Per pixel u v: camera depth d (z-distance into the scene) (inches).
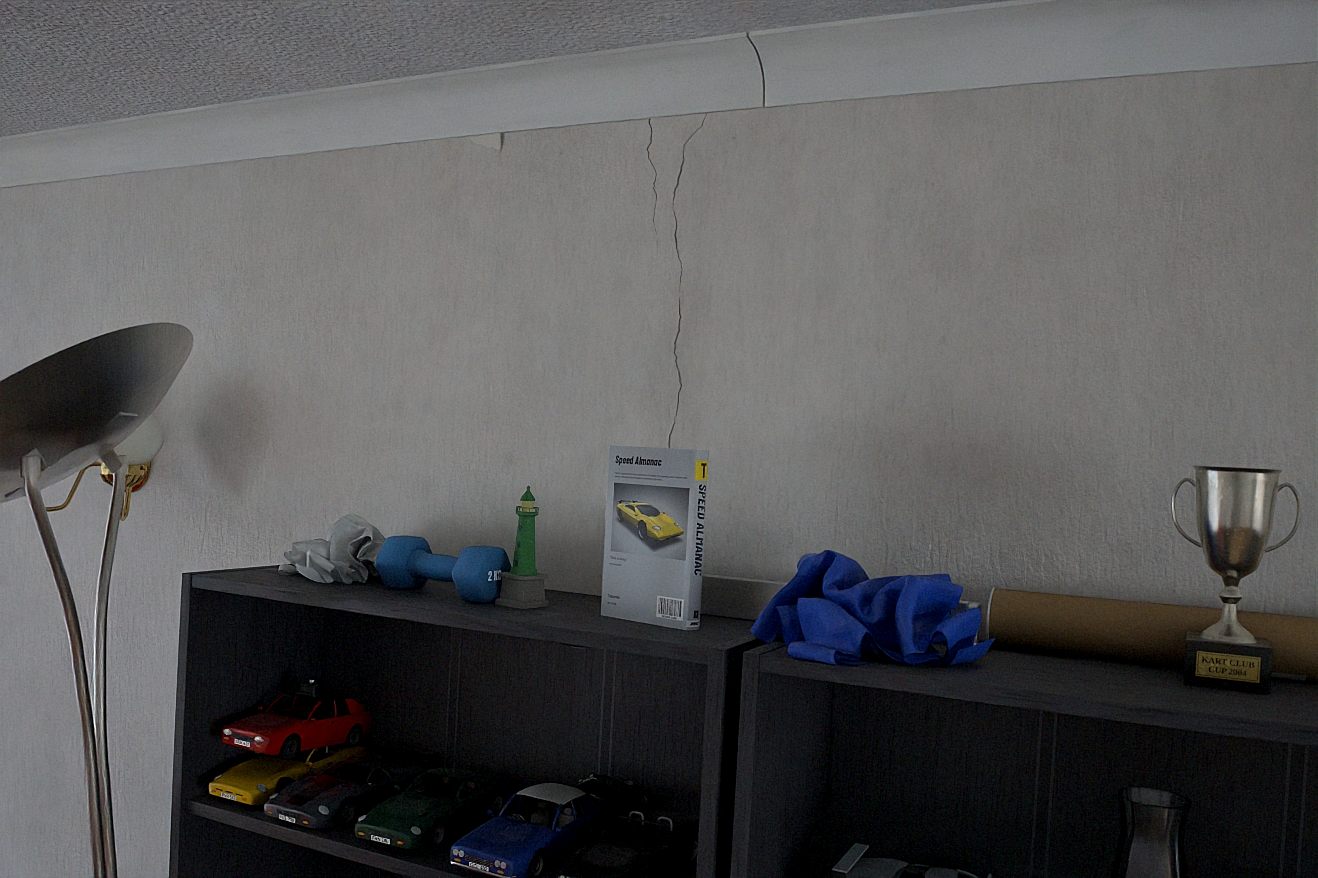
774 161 56.19
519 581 53.50
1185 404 47.33
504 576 53.96
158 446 71.05
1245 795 45.10
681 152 58.53
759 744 44.39
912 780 51.28
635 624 50.17
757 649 45.02
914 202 52.93
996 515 50.72
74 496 79.29
